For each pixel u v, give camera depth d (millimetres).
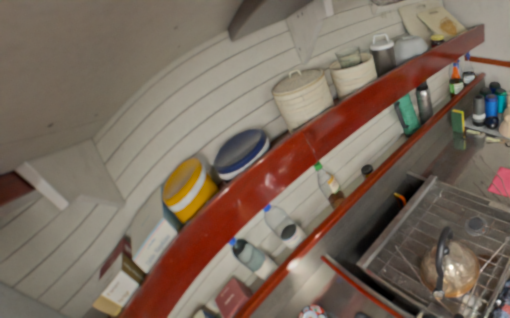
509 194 1075
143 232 180
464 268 649
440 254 576
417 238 885
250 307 462
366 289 700
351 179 1134
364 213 978
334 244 836
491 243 860
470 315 640
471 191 1104
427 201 995
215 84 559
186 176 371
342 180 1087
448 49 1293
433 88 1673
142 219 206
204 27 375
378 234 1095
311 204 937
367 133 1213
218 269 511
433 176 1071
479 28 1570
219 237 403
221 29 515
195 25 310
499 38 1636
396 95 1012
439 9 1562
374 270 766
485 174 1188
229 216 440
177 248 261
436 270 580
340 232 860
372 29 1171
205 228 363
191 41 389
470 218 955
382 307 641
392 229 847
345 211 864
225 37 565
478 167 1124
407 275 757
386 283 687
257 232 702
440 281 599
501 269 771
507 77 1777
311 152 687
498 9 1520
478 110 1447
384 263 792
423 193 1004
